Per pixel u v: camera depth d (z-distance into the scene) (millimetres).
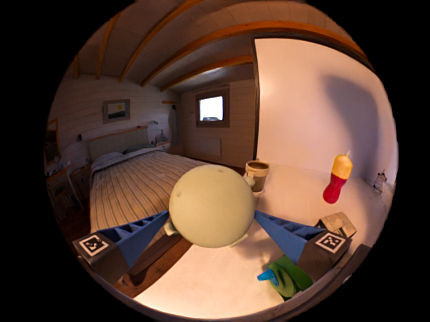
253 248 147
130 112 1554
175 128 2605
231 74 1590
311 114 379
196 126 2647
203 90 2250
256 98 479
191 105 2555
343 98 235
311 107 367
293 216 206
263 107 494
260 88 466
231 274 99
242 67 1326
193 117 2636
